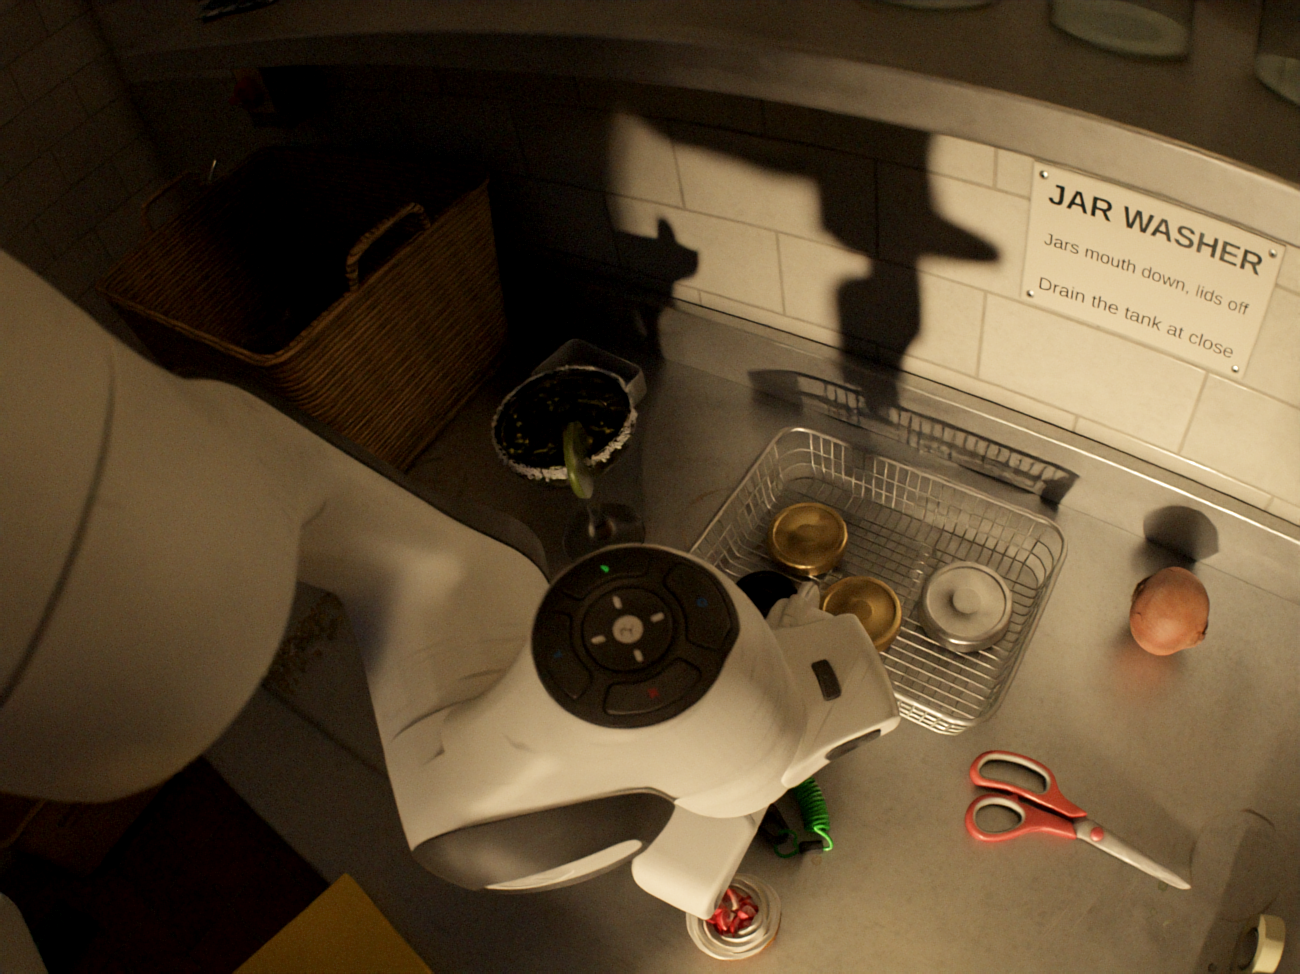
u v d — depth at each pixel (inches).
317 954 22.88
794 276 31.13
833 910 22.43
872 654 16.55
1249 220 10.24
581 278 38.24
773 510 31.83
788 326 33.30
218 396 8.49
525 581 15.22
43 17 44.76
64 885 62.45
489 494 35.24
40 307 5.26
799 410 35.04
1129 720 23.86
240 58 23.55
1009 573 28.34
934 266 26.80
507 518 15.90
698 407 36.18
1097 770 23.14
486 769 12.22
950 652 26.97
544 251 39.19
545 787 12.08
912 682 26.46
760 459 30.73
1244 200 10.08
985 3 14.31
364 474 12.26
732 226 31.14
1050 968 19.65
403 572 14.20
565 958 22.89
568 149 33.13
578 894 24.17
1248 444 22.85
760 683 12.13
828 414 34.45
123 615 5.49
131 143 55.80
